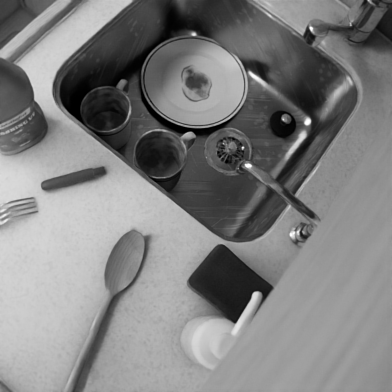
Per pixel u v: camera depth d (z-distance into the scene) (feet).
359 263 0.647
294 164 2.560
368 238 0.687
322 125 2.595
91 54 2.130
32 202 1.809
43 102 1.945
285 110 2.743
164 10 2.468
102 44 2.154
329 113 2.522
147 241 1.854
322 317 0.629
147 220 1.877
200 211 2.503
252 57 2.663
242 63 2.750
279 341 0.724
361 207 0.848
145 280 1.812
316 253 0.922
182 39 2.722
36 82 1.966
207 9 2.562
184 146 2.263
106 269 1.763
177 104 2.635
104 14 2.110
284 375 0.592
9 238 1.772
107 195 1.880
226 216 2.517
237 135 2.649
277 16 2.296
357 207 0.875
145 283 1.809
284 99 2.742
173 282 1.826
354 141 2.119
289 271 1.028
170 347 1.756
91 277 1.783
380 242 0.626
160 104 2.593
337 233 0.880
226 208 2.529
